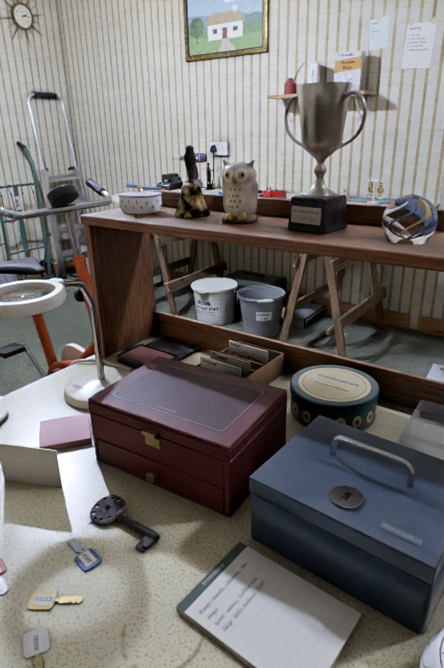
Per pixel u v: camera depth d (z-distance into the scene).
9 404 0.879
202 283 3.275
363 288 3.218
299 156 3.193
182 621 0.484
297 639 0.457
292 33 2.976
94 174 4.369
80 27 3.936
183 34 3.413
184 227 0.799
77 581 0.529
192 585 0.521
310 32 2.913
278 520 0.538
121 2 3.631
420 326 3.060
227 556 0.547
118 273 1.030
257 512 0.557
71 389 0.888
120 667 0.443
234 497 0.609
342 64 2.743
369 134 2.897
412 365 2.647
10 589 0.522
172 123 3.701
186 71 3.490
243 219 0.805
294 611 0.483
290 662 0.437
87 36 3.922
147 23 3.556
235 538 0.580
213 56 3.308
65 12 3.979
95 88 4.045
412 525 0.476
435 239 0.672
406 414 0.820
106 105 4.032
